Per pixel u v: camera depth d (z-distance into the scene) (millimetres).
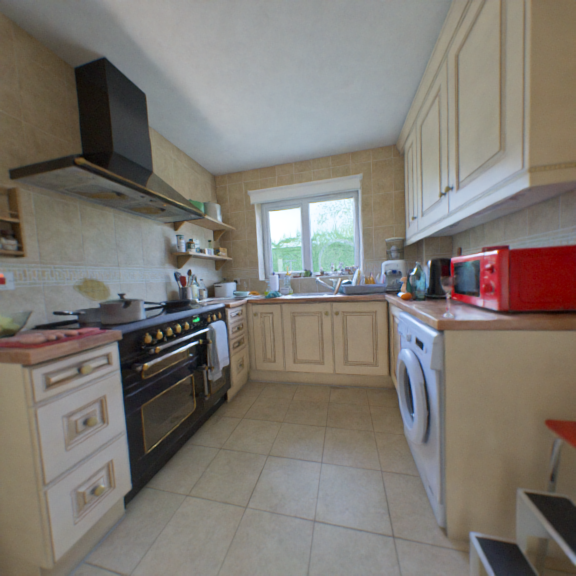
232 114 1893
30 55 1222
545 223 1188
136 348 1151
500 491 885
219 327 1740
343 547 929
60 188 1268
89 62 1391
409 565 861
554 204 1133
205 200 2741
